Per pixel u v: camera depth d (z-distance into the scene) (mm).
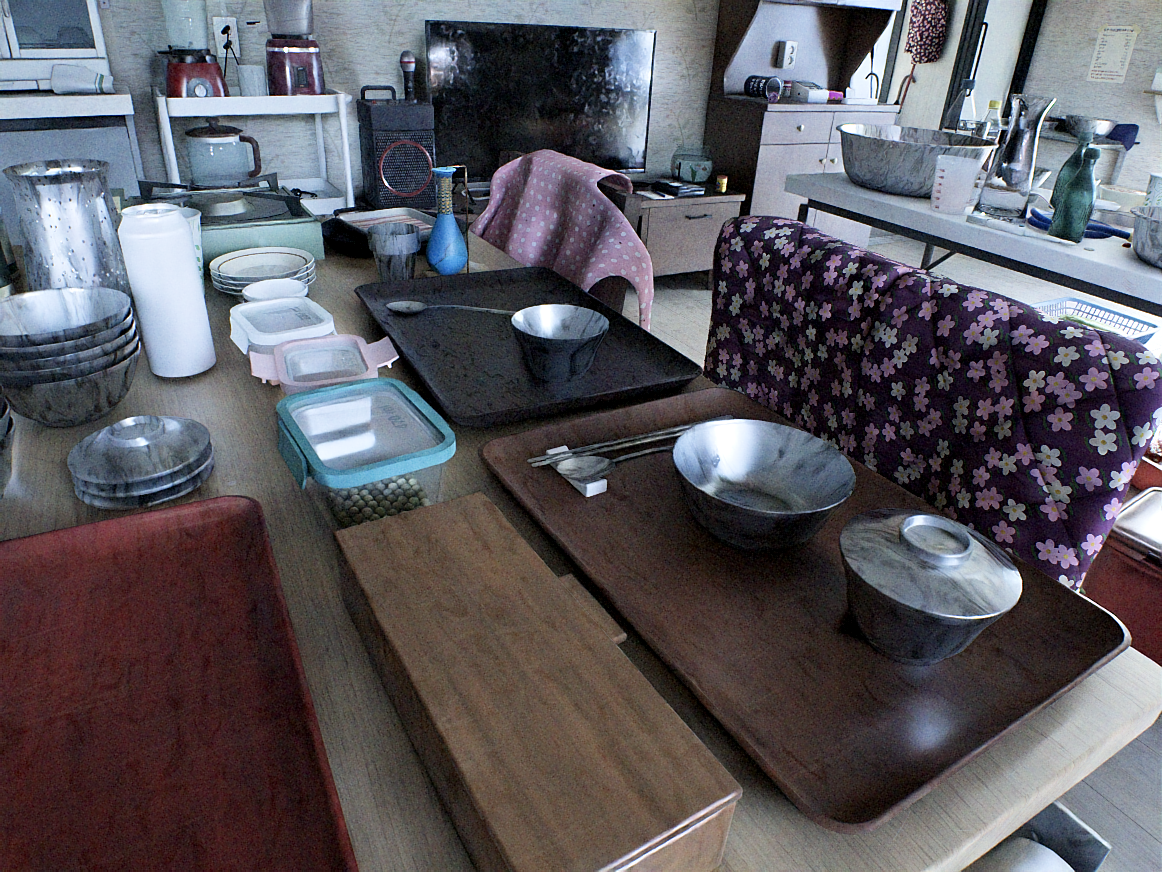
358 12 2600
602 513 595
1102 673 473
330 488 597
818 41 3594
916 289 674
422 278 1044
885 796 376
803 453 606
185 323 757
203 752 386
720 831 333
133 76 2362
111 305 726
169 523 543
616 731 351
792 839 367
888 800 371
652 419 730
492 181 1357
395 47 2711
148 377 787
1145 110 3967
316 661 455
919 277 682
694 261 3318
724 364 895
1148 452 2260
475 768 330
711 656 465
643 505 607
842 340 741
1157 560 1392
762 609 505
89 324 641
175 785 368
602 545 559
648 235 3136
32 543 507
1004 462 597
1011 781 400
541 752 339
